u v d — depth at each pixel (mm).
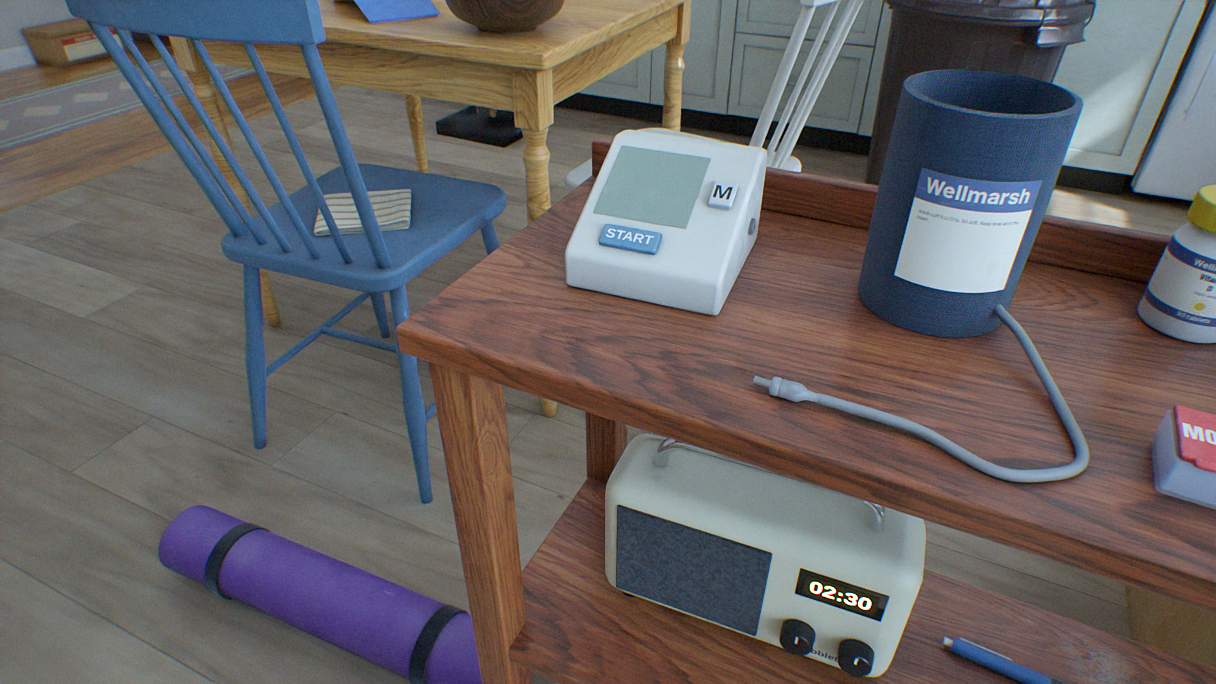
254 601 1105
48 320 1845
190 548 1145
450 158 2762
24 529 1298
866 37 2526
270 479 1400
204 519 1177
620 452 813
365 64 1285
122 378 1653
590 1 1404
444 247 1249
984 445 381
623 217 499
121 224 2291
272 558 1114
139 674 1077
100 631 1134
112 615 1157
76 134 2955
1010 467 368
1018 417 400
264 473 1413
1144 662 651
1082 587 1209
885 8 2455
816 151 2841
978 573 1231
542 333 464
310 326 1829
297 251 1204
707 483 614
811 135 2858
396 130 3014
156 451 1461
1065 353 449
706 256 473
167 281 2006
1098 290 511
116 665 1089
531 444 1483
